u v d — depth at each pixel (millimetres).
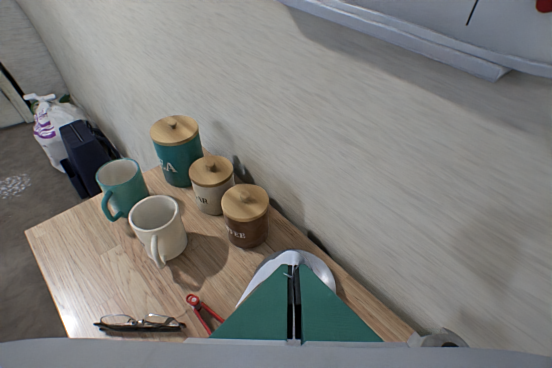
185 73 756
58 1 1373
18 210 1850
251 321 102
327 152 502
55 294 554
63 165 1877
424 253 449
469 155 332
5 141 2294
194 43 656
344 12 315
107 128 1989
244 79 581
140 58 941
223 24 549
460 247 396
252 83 568
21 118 2428
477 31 266
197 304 520
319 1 366
